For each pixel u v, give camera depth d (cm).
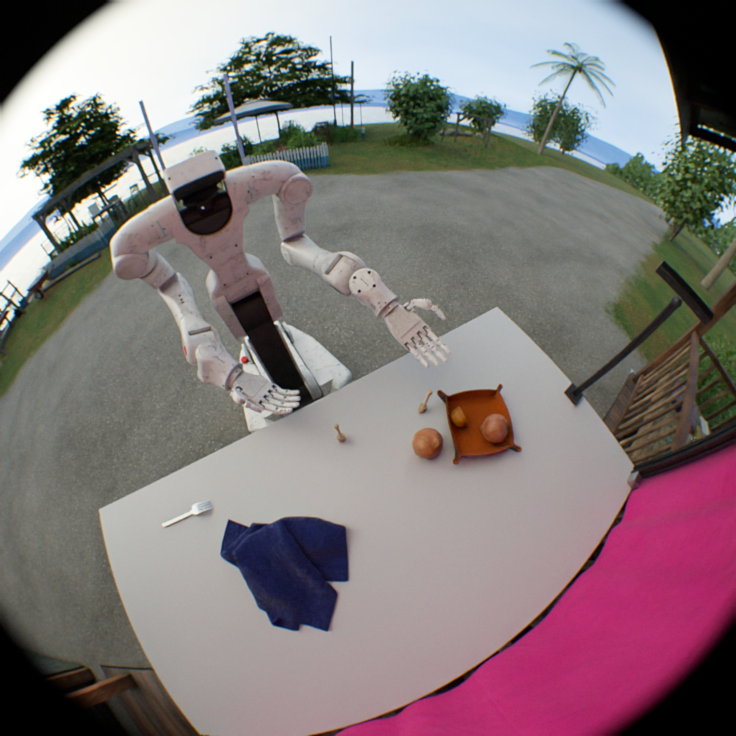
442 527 48.7
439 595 39.8
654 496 35.0
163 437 133.3
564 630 24.2
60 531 78.9
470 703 17.9
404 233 257.7
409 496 53.0
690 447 29.5
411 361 73.0
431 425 62.4
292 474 55.9
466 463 56.7
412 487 54.2
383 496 53.2
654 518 30.1
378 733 15.2
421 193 339.0
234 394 49.4
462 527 48.3
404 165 453.4
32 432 118.8
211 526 47.4
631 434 118.4
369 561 45.0
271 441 60.3
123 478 114.5
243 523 48.7
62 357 174.5
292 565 41.5
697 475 23.7
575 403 62.8
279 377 96.1
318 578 41.2
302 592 39.7
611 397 144.4
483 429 57.3
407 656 31.3
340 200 318.2
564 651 18.6
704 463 23.7
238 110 425.4
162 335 182.6
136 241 36.8
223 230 49.8
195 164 32.8
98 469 114.5
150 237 38.6
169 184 31.8
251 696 21.8
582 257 260.5
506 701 14.1
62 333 199.0
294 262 75.8
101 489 107.0
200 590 37.7
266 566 40.4
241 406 147.2
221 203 45.4
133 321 196.1
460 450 57.9
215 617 34.3
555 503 48.7
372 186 355.4
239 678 24.8
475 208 314.6
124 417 139.2
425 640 33.5
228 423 140.9
